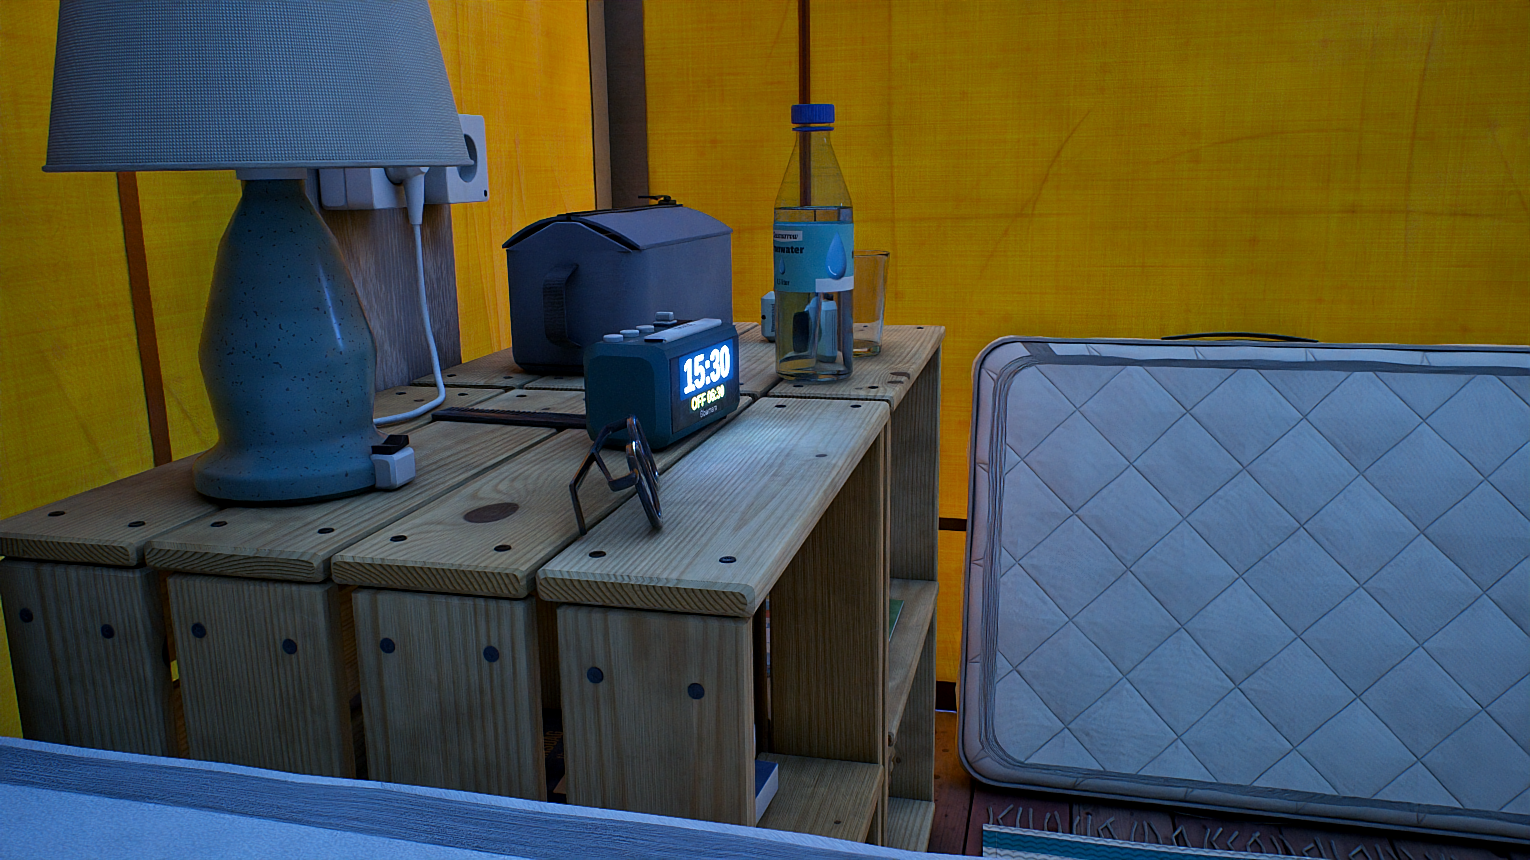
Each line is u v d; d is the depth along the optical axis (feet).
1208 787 4.631
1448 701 4.452
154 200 2.754
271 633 1.853
